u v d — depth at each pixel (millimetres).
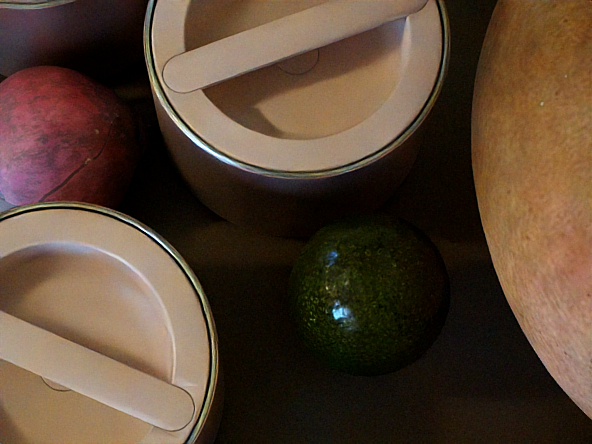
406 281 477
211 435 528
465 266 585
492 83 420
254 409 572
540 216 397
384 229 486
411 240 486
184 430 474
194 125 498
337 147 496
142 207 593
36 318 505
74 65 572
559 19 398
